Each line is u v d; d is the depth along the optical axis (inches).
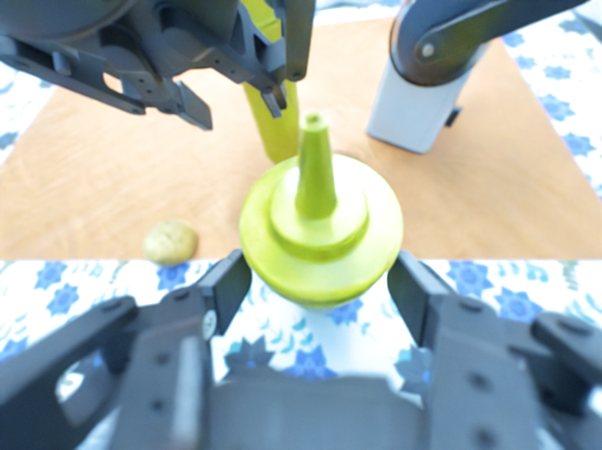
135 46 3.47
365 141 14.90
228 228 13.30
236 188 14.46
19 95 21.92
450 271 10.98
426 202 12.60
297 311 10.98
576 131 13.47
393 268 3.79
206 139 16.63
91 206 15.15
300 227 3.04
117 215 14.60
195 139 16.76
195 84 19.60
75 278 13.07
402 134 13.47
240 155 15.60
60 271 13.37
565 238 11.02
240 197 14.13
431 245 11.57
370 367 9.72
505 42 17.44
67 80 4.20
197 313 2.36
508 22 7.16
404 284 3.30
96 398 2.29
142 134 17.63
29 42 3.67
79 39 3.43
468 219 11.93
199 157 15.95
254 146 15.81
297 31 3.69
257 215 3.66
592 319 9.59
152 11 3.12
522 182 12.47
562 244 10.92
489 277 10.68
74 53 4.01
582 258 10.57
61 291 12.82
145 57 3.85
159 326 2.19
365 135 15.11
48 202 15.72
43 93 21.63
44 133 19.00
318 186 2.45
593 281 10.17
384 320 10.41
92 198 15.43
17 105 21.23
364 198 3.13
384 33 19.64
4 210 15.84
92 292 12.59
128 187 15.50
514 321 2.34
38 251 14.10
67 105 20.34
